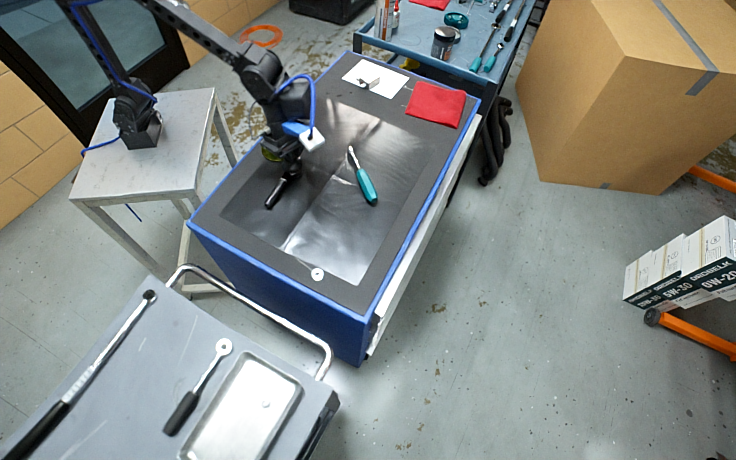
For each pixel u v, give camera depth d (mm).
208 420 633
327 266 811
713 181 2188
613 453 1381
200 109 1043
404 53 1254
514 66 2718
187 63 2407
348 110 1065
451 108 1081
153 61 2133
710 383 1559
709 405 1506
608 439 1410
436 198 969
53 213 1768
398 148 1002
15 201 1701
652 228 2021
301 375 707
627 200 2116
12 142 1585
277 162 948
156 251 1713
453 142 1032
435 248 1845
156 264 1285
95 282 1597
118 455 594
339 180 931
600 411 1470
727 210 2155
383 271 816
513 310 1703
